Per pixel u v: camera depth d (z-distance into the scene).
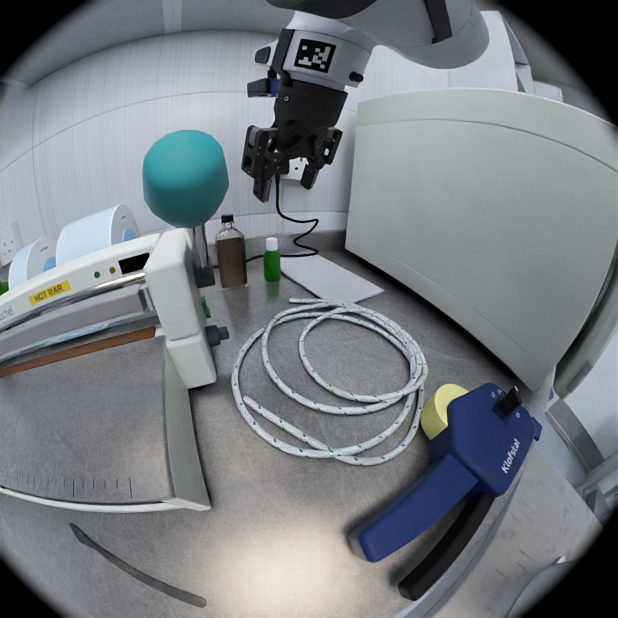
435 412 0.158
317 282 0.418
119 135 0.228
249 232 0.485
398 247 0.385
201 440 0.171
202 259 0.151
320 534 0.108
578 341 0.106
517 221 0.157
